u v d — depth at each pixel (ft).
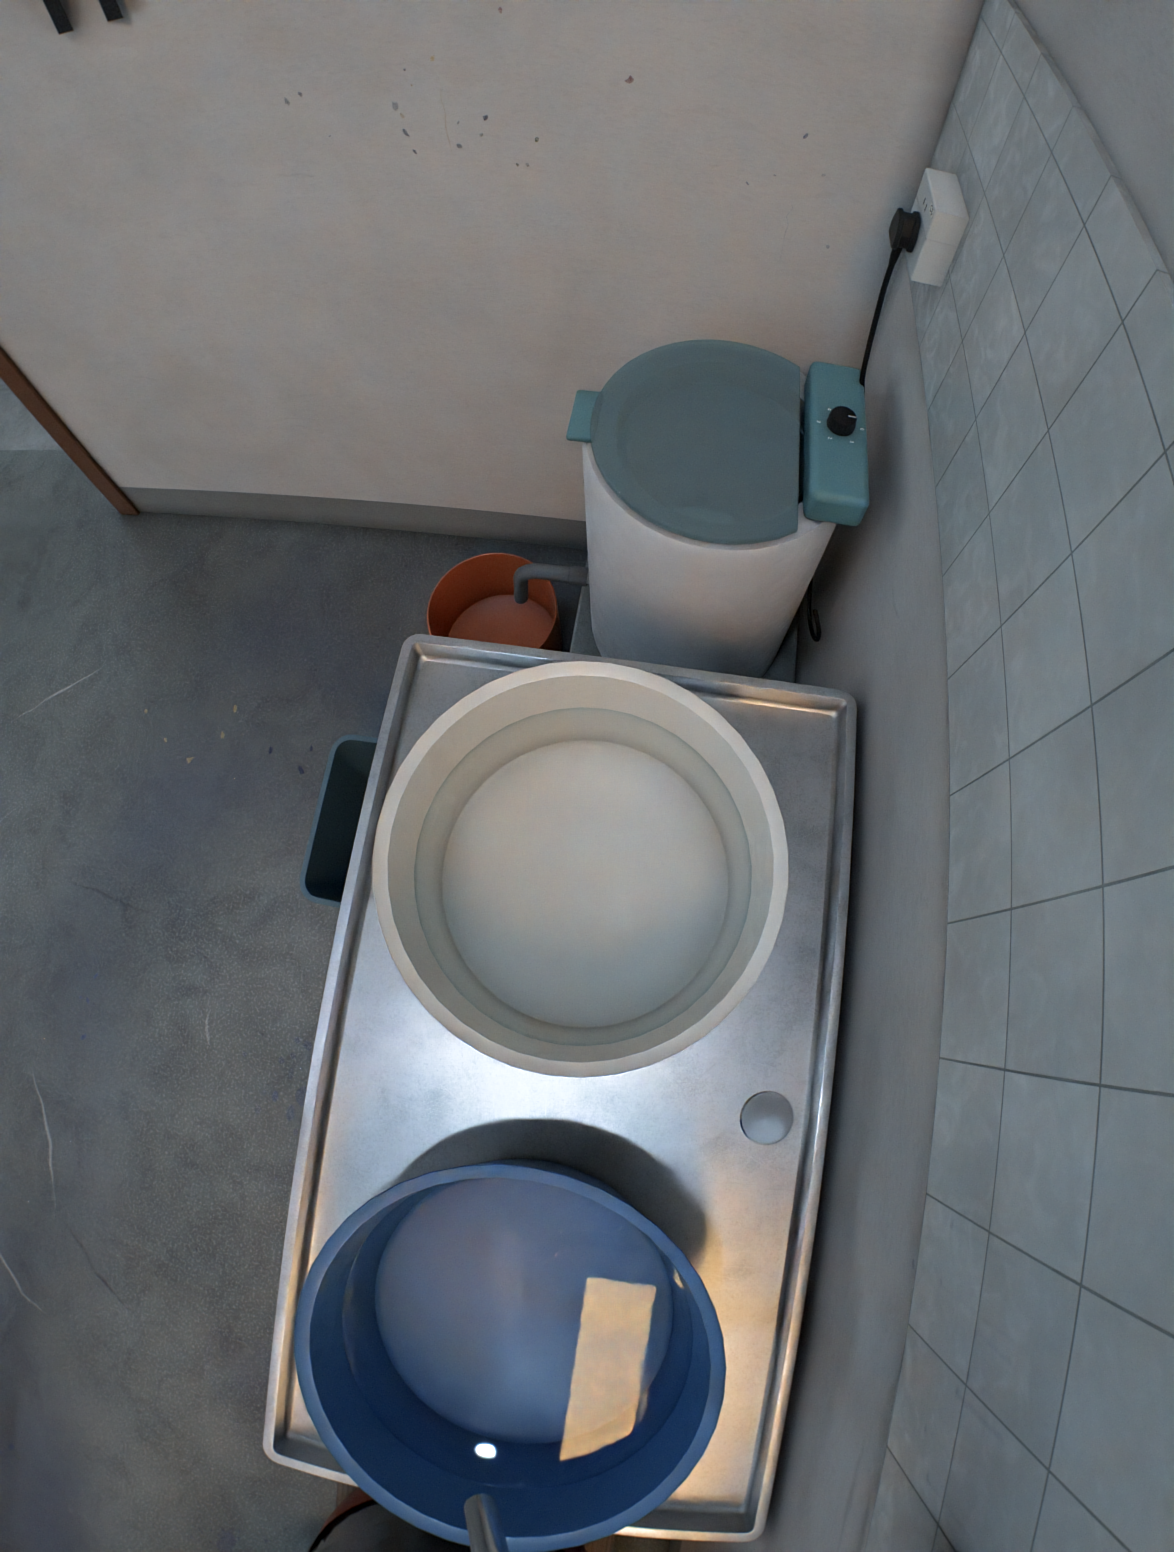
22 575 5.240
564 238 2.926
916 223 2.078
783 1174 2.297
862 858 2.572
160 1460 2.987
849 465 2.601
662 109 2.309
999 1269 1.093
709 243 2.863
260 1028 4.105
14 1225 3.478
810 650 3.999
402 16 2.004
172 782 4.650
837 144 2.331
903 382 2.667
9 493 5.562
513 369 3.734
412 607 5.151
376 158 2.582
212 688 4.904
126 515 5.446
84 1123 3.792
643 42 2.066
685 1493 1.848
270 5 1.928
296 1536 2.879
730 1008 1.997
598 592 3.529
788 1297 2.093
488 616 5.119
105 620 5.090
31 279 3.129
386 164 2.610
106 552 5.315
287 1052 4.063
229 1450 3.074
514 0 1.948
